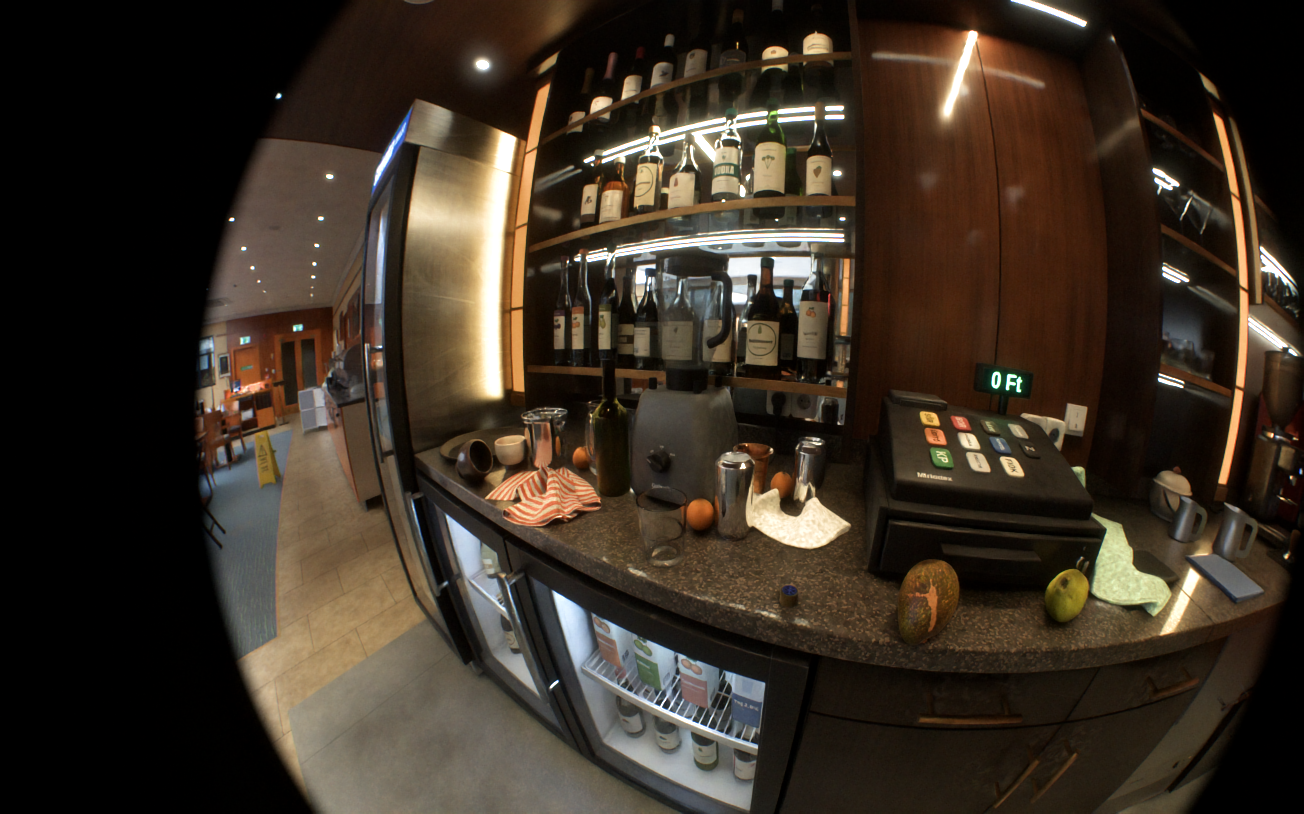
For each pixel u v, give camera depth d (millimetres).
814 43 558
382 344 596
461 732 657
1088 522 341
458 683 834
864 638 339
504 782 572
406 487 690
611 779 716
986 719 292
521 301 991
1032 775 315
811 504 583
